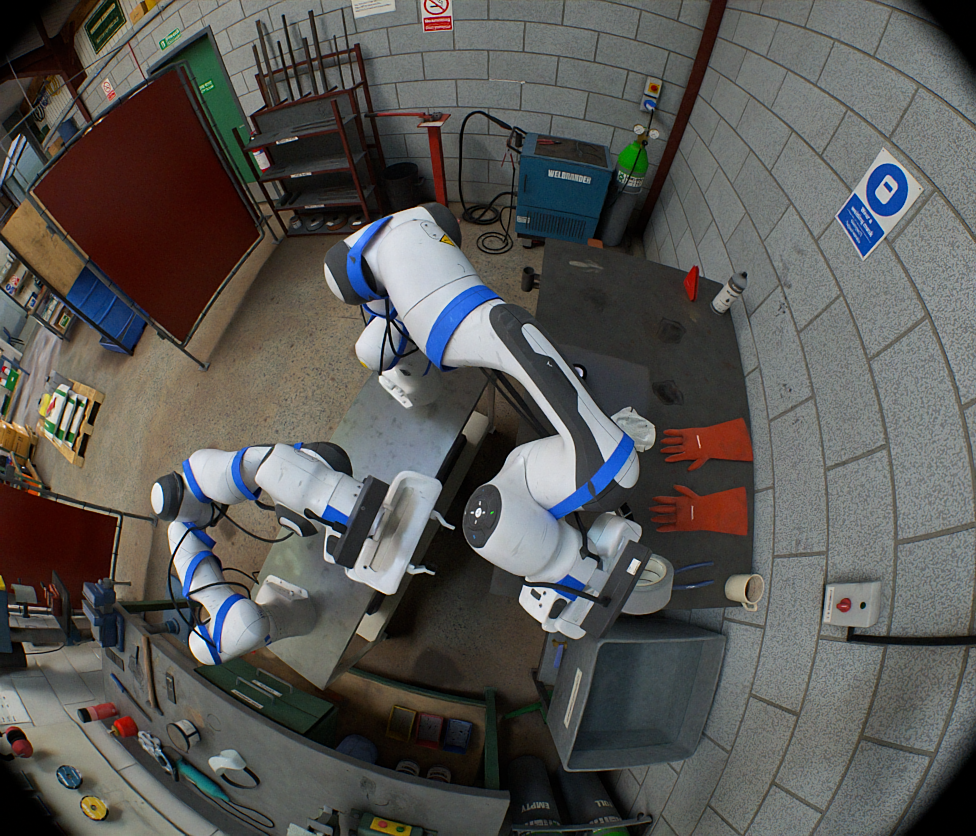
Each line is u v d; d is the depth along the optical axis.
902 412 0.346
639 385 0.928
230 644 0.459
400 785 0.510
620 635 0.772
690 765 0.592
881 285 0.393
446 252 0.351
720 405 0.907
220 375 1.991
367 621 1.268
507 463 0.416
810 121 0.476
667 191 1.876
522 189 1.834
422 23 1.150
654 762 0.558
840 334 0.565
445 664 1.374
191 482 0.517
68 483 1.599
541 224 2.073
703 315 1.039
